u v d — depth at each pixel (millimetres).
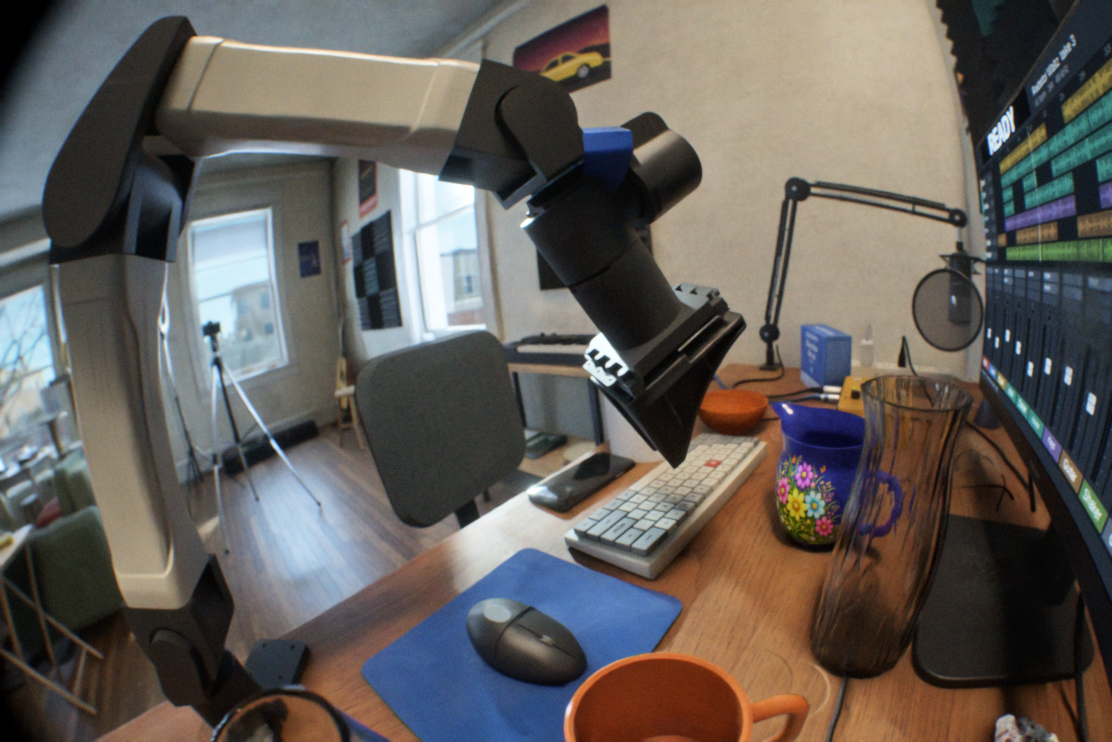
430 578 369
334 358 3514
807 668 245
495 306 2102
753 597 330
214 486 2031
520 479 2194
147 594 89
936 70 806
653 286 256
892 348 1200
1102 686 116
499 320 2130
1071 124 117
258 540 1479
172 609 100
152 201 87
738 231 1361
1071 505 152
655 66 1287
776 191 1246
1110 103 73
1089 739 88
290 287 2974
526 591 352
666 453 309
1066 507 158
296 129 125
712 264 1450
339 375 3293
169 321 1877
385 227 2521
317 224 3096
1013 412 288
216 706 111
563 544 431
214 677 113
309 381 3282
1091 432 140
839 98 1019
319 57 114
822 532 355
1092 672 132
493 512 499
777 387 908
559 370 1396
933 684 196
